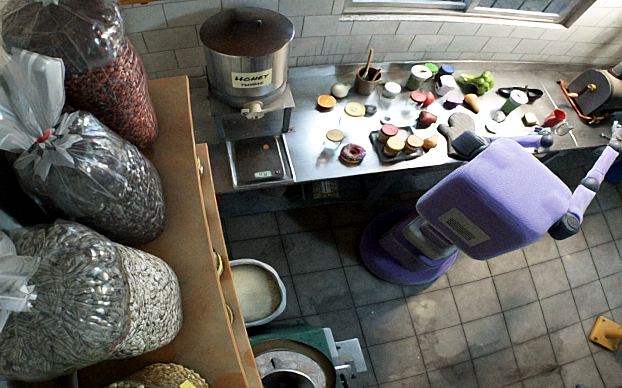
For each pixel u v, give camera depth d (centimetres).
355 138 179.4
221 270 91.8
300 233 248.0
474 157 140.3
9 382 39.6
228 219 245.9
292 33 122.7
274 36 120.6
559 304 247.6
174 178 66.0
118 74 45.9
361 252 242.2
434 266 202.9
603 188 294.2
